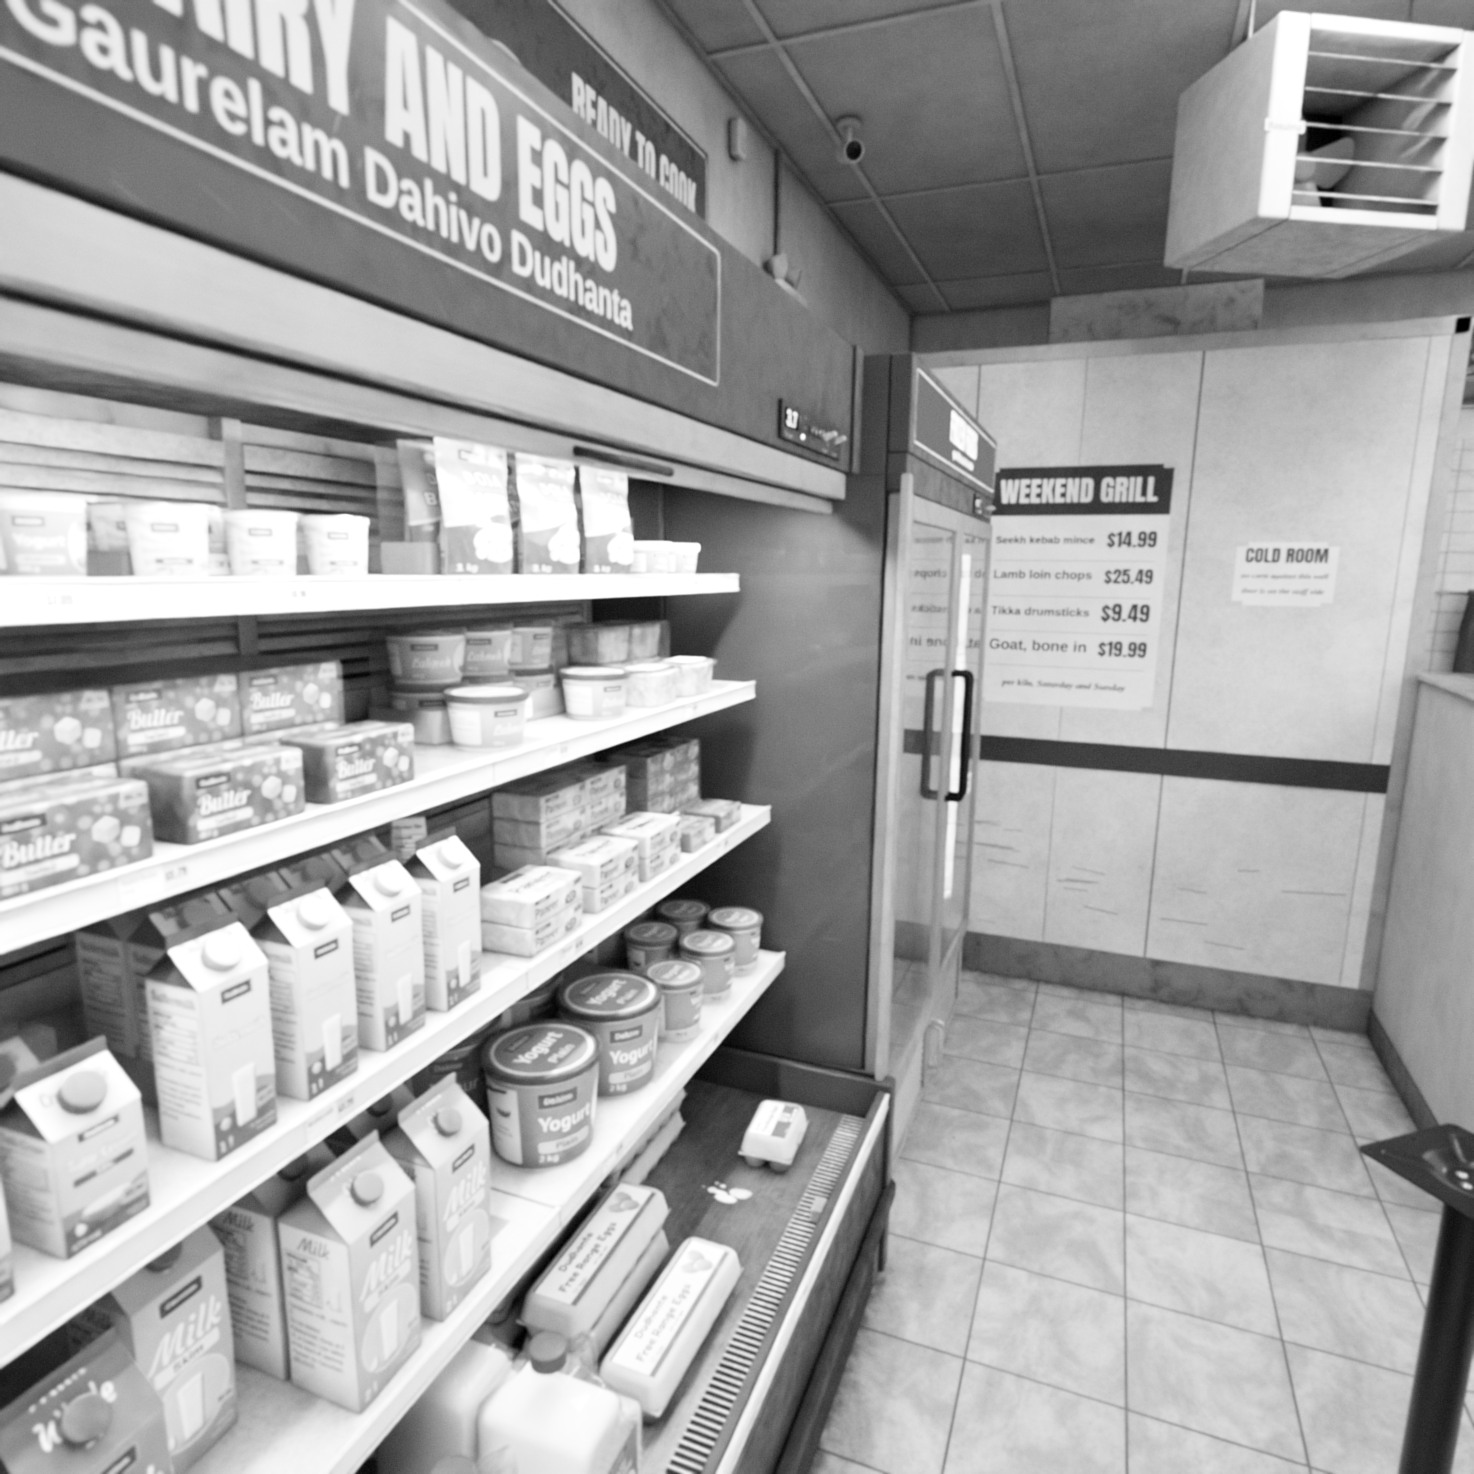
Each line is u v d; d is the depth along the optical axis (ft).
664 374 3.544
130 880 2.391
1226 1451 5.643
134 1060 2.879
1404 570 9.952
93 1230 2.296
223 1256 3.171
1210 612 10.699
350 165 2.077
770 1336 4.505
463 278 2.455
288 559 3.012
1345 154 8.247
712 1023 5.698
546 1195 4.123
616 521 4.925
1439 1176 4.079
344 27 2.032
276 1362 3.167
